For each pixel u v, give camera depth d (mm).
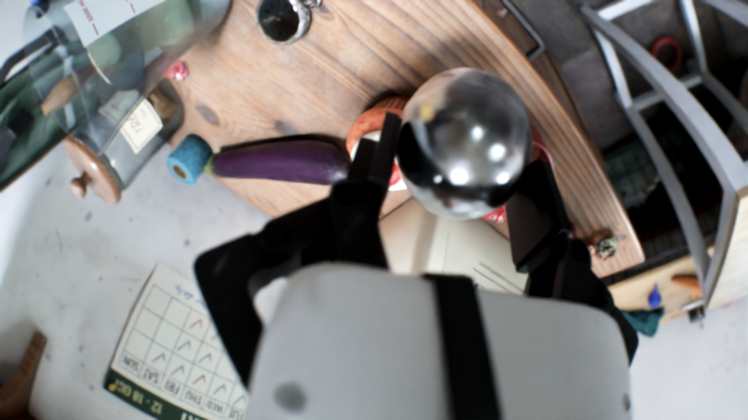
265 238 75
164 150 396
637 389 790
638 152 941
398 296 61
